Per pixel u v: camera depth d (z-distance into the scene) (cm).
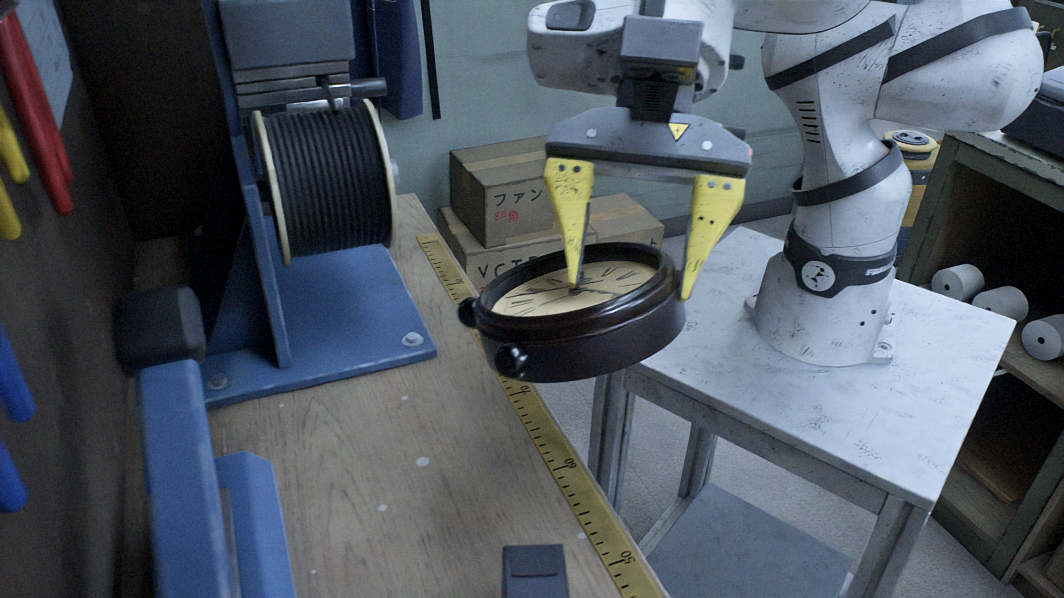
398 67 184.0
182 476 40.6
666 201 250.7
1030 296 155.1
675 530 126.0
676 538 124.7
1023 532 141.3
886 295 85.8
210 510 40.0
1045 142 124.1
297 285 82.5
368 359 72.3
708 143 45.4
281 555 51.2
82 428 51.3
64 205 50.2
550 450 64.5
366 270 85.4
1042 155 126.0
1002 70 67.7
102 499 52.5
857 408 82.9
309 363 71.6
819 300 86.1
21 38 48.8
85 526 47.2
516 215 197.0
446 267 88.5
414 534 57.1
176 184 89.7
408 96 188.3
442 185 215.5
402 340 74.6
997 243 161.7
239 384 68.9
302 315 77.9
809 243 84.5
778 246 112.1
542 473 62.5
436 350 74.1
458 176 204.5
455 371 73.0
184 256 89.3
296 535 56.8
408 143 204.8
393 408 68.5
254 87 66.5
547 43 48.3
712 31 46.1
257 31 62.8
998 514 153.5
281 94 67.7
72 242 59.9
